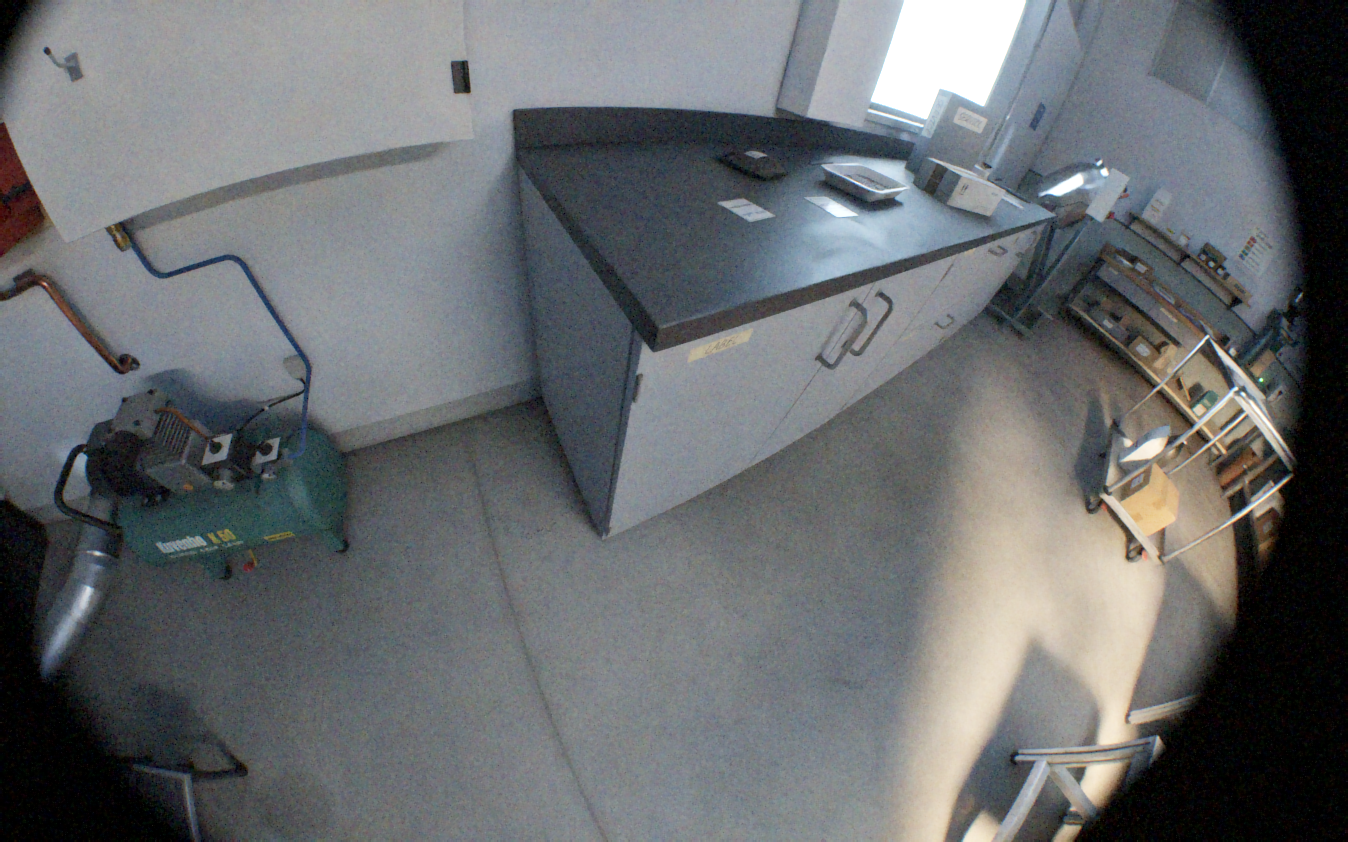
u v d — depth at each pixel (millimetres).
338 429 963
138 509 433
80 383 427
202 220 469
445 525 926
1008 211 1011
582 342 561
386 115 396
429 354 956
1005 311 2025
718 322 350
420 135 435
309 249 623
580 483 1006
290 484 619
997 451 1237
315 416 890
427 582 801
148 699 319
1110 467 989
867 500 1081
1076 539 885
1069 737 376
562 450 1160
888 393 1469
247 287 592
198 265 481
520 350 1112
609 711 631
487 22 521
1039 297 1955
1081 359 1861
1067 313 2415
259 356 695
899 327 852
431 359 970
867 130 1134
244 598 634
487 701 616
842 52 732
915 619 775
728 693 669
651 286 357
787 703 644
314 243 622
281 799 312
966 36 1169
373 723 521
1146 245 1635
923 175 893
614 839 412
